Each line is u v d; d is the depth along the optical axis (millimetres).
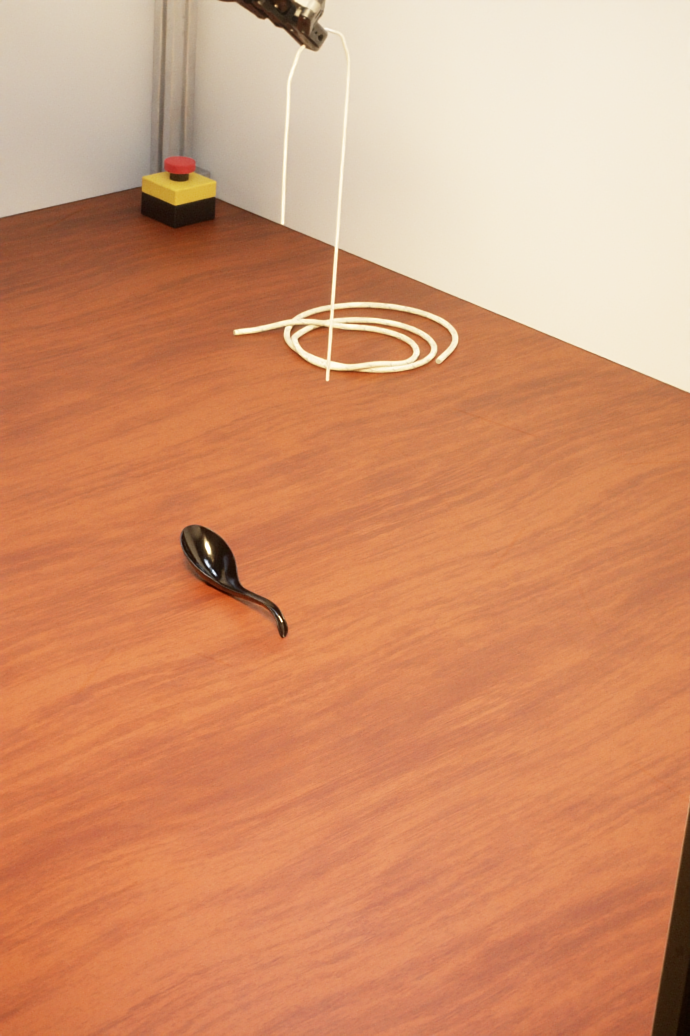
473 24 2695
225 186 3100
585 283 2684
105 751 1885
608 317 2673
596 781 1888
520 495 2356
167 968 1639
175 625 2077
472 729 1948
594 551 2254
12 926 1672
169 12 3018
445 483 2371
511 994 1635
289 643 2060
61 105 2997
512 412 2541
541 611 2139
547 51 2625
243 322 2729
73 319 2707
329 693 1987
